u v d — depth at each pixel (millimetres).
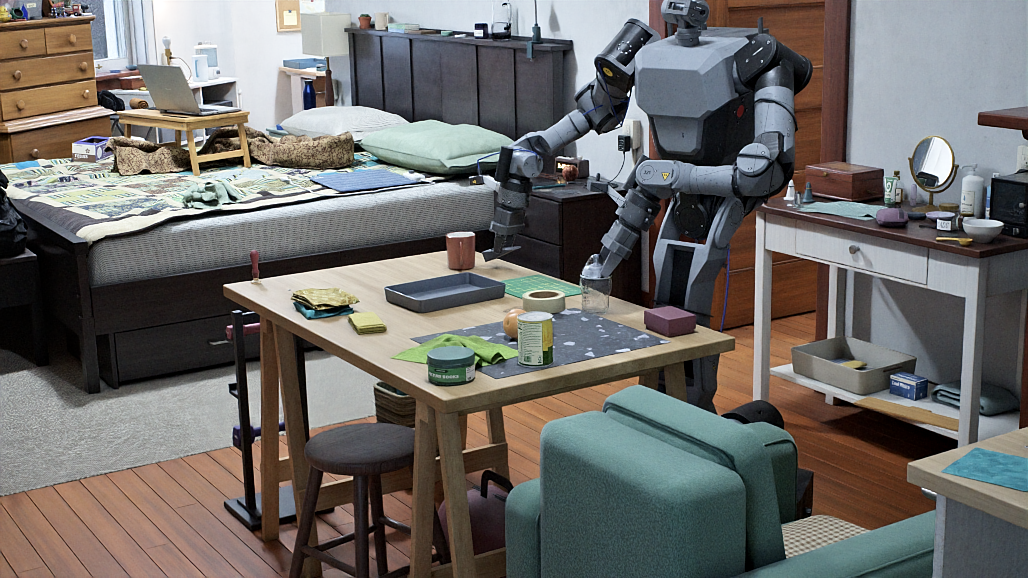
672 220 3561
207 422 4902
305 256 5607
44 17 7839
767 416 3831
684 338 3140
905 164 4588
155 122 6453
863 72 4684
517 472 4386
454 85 6826
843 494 4154
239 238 5494
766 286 4654
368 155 6802
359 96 7729
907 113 4549
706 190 3224
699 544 2259
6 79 7395
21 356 5759
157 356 5357
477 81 6627
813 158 6003
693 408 2468
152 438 4756
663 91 3373
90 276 5237
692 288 3457
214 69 9474
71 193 5966
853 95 4738
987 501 1930
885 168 4664
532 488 2679
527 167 3721
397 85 7329
